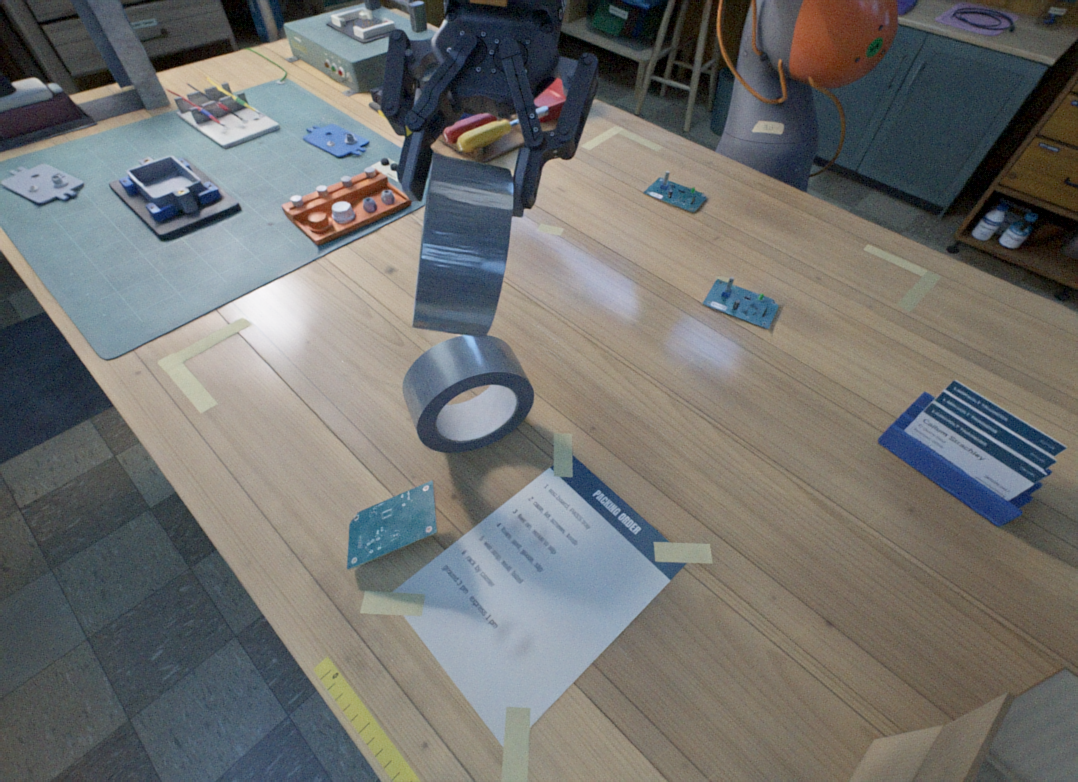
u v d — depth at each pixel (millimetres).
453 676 419
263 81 1027
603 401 588
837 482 535
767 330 662
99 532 1409
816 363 632
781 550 491
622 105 2973
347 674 418
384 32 1040
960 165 2221
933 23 2065
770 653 437
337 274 700
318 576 463
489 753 390
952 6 2185
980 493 506
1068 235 2115
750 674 427
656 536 495
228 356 610
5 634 1256
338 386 589
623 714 407
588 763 388
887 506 521
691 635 443
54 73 1683
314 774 1111
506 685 416
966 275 740
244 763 1119
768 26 851
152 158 786
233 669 1224
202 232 740
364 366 607
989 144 2126
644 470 537
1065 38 2001
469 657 428
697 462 545
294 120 936
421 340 634
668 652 435
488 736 396
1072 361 646
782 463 547
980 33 2011
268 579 460
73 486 1486
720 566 480
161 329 629
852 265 745
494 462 537
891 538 501
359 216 767
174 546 1392
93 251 708
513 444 551
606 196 828
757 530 502
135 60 890
